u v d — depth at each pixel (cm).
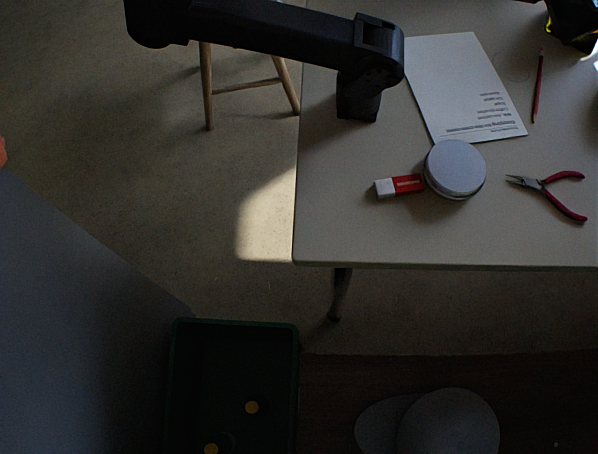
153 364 91.5
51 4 182.6
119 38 167.2
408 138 56.5
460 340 118.1
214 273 128.8
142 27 42.9
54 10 180.3
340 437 70.4
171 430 93.4
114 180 142.0
